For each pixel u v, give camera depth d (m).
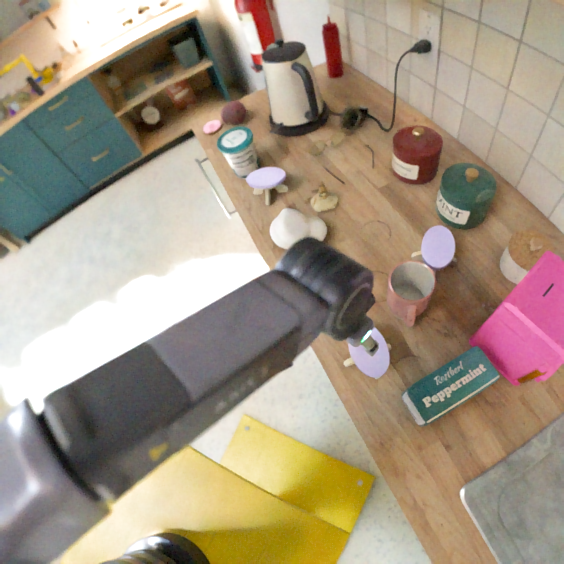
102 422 0.124
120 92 2.251
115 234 2.236
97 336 1.865
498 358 0.485
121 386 0.139
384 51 0.810
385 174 0.760
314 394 1.450
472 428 0.485
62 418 0.118
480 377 0.449
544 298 0.376
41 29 1.755
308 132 0.881
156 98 2.602
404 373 0.552
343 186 0.770
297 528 0.535
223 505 0.579
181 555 0.508
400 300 0.523
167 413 0.136
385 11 0.702
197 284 1.865
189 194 2.235
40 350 1.927
